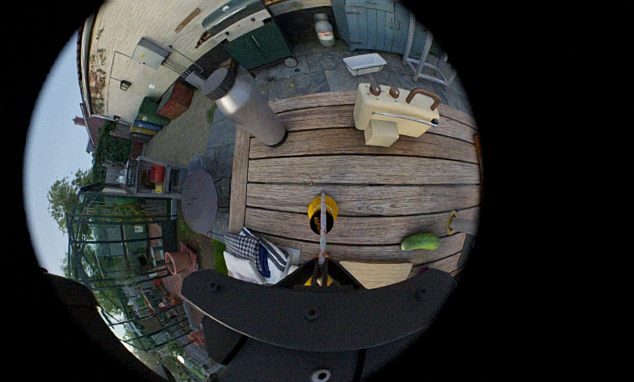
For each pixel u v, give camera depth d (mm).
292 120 380
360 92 171
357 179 269
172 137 2574
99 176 3051
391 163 214
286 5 544
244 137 473
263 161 421
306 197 338
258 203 414
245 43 889
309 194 335
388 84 583
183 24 728
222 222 1462
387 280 149
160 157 2881
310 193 334
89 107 1322
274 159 401
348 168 284
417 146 157
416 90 62
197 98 2213
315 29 751
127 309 2352
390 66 505
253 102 216
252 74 1401
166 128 2950
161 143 2990
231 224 462
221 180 1532
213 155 1664
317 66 1012
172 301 1893
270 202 393
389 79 561
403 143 189
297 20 750
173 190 1748
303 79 1103
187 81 1940
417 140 155
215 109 1795
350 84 830
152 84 1834
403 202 184
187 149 2064
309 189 336
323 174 320
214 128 1733
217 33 737
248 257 355
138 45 689
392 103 127
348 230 265
